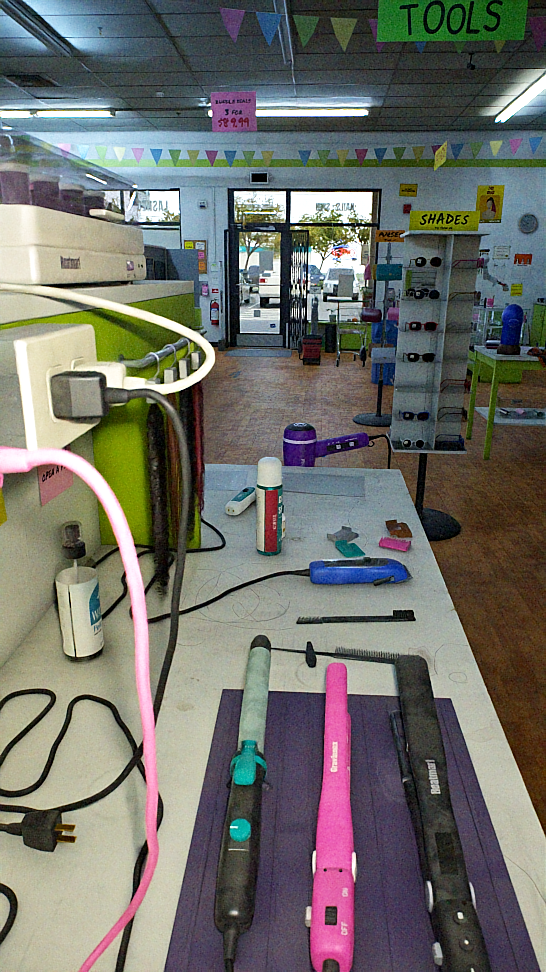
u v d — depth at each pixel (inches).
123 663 32.07
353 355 408.47
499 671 91.77
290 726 27.53
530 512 153.00
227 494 56.42
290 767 25.25
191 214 446.36
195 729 27.52
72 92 340.01
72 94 343.96
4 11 224.61
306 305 456.43
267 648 28.46
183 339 33.36
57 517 37.88
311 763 25.41
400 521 50.73
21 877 20.75
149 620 35.68
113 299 24.71
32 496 34.43
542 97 340.70
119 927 16.89
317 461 192.22
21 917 19.47
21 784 24.49
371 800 23.72
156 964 18.19
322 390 306.97
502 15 153.73
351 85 322.05
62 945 18.68
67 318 20.27
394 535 48.02
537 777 72.53
